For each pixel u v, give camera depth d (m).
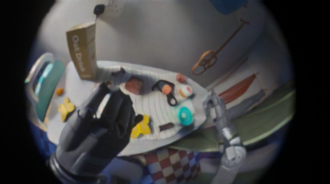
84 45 0.076
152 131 0.196
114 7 0.093
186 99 0.361
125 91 0.227
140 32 0.252
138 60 0.402
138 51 0.346
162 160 0.722
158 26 0.242
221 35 0.274
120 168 0.312
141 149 0.148
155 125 0.213
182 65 0.532
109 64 0.247
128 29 0.219
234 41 0.291
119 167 0.316
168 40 0.324
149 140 0.176
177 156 0.843
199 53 0.438
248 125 0.169
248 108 0.372
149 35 0.278
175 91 0.352
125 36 0.245
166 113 0.258
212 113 0.994
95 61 0.169
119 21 0.167
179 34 0.296
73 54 0.067
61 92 0.067
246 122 0.231
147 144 0.165
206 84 1.046
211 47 0.387
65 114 0.059
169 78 0.388
